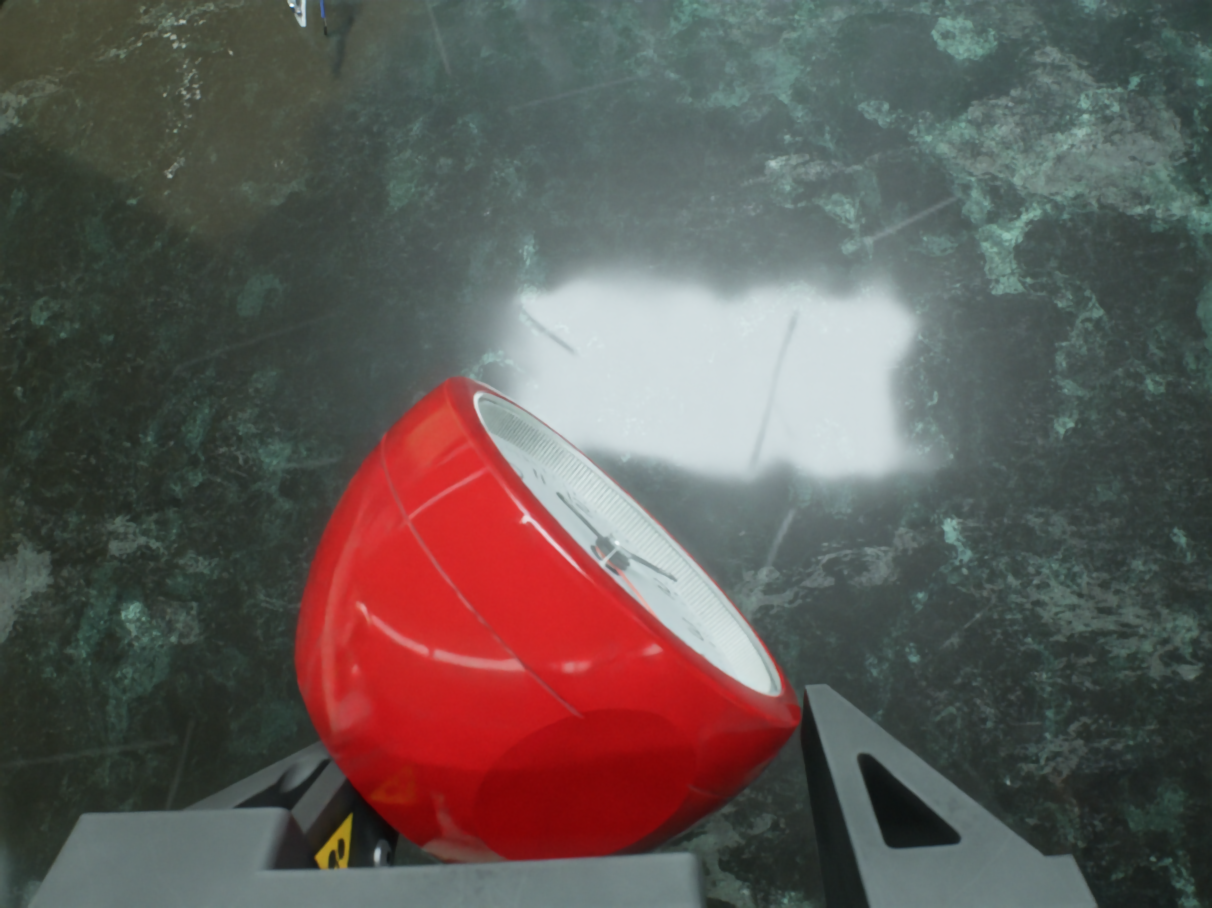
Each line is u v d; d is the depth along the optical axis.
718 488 0.348
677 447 0.354
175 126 0.427
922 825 0.123
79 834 0.102
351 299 0.390
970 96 0.372
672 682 0.107
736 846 0.317
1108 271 0.346
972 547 0.329
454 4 0.420
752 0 0.398
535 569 0.106
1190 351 0.334
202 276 0.404
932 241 0.359
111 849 0.099
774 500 0.344
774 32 0.392
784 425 0.350
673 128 0.388
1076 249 0.350
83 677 0.367
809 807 0.316
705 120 0.386
